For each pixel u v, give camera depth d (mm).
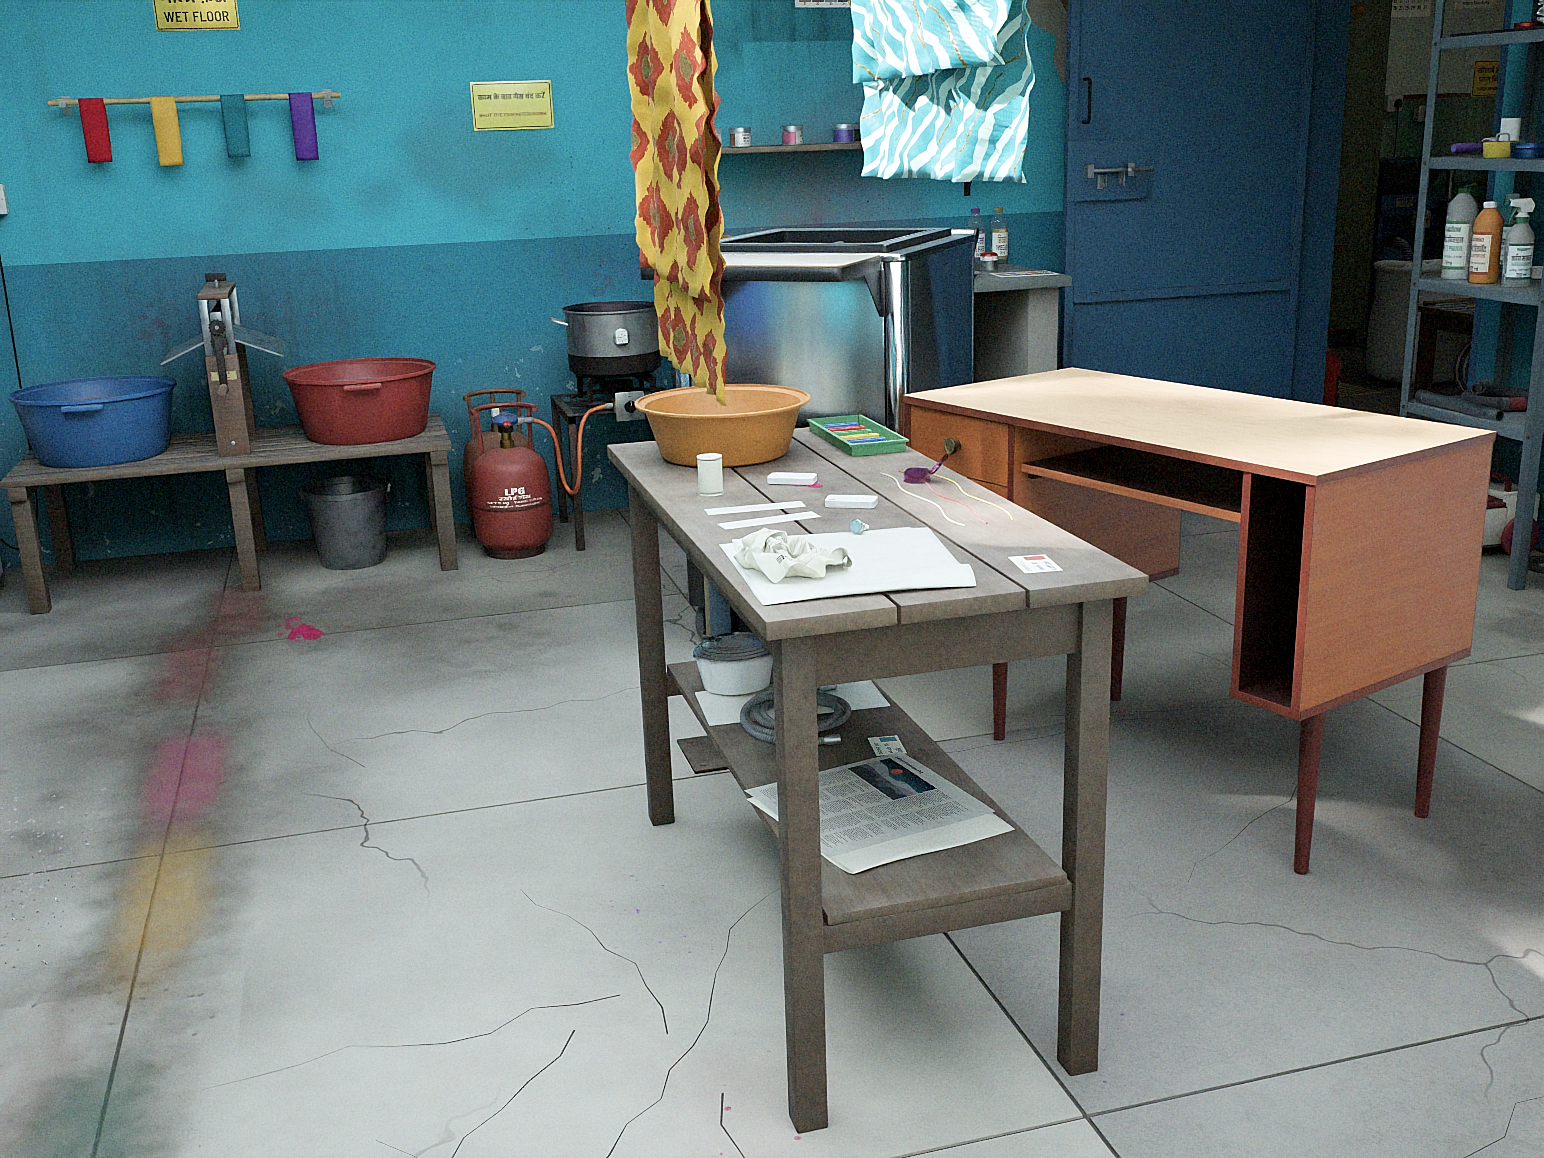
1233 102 5290
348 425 4560
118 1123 2100
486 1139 2041
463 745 3352
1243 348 5561
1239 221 5419
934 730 3346
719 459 2370
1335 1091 2080
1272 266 5498
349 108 4792
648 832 2910
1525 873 2646
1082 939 2070
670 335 2014
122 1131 2083
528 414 4813
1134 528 3188
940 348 3741
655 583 2800
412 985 2415
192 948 2548
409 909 2652
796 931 1942
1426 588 2631
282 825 2992
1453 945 2429
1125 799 2981
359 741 3393
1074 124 5153
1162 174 5300
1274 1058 2157
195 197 4740
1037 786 3051
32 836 2981
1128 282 5380
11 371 4730
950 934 2512
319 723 3505
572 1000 2359
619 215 5112
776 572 1904
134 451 4445
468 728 3446
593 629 4096
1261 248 5468
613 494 5368
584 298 5154
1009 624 1917
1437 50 4219
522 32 4871
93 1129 2089
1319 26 5305
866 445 2618
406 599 4415
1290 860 2719
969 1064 2166
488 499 4712
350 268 4922
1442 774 3044
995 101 958
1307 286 5572
